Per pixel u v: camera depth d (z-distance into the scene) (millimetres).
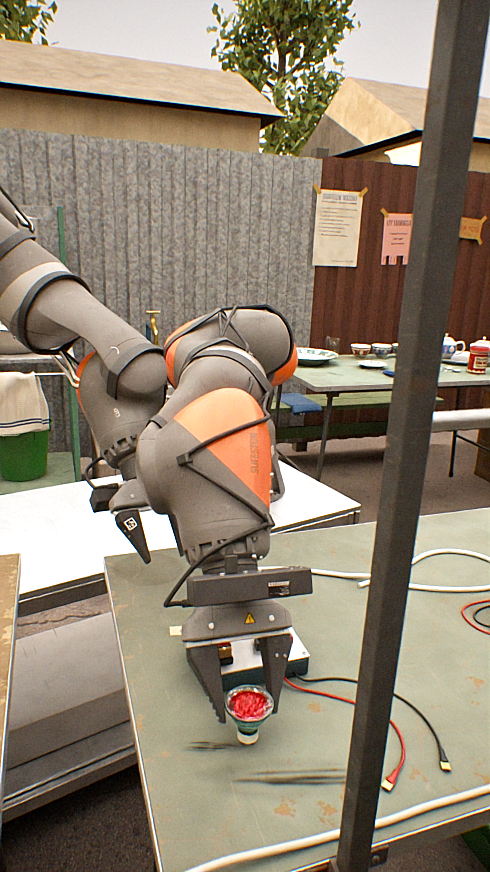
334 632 775
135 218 3010
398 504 356
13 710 1265
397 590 377
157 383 843
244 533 596
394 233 3502
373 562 385
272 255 3323
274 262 3339
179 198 3050
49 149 2792
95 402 842
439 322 325
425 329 323
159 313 2922
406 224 3509
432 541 1038
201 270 3201
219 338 859
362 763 419
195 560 612
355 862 452
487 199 3640
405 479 351
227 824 509
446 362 2913
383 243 3499
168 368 951
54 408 3192
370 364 2724
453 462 3406
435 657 734
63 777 1236
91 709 1309
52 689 1329
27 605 1062
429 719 634
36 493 1470
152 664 702
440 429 356
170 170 3010
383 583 374
